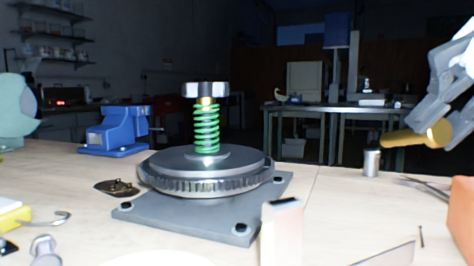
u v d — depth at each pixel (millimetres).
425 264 276
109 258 293
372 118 2917
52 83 3050
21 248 311
